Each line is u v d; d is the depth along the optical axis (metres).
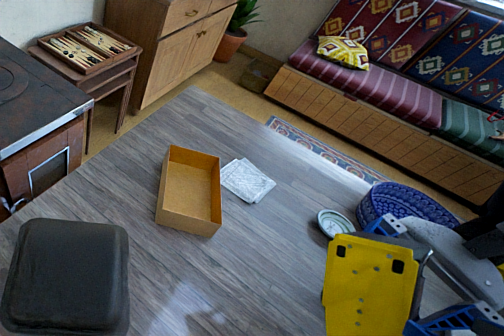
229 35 2.485
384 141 2.019
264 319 0.525
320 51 2.029
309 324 0.531
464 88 1.940
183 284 0.545
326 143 2.157
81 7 1.493
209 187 0.703
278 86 2.278
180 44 1.763
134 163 0.724
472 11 1.780
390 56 2.092
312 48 2.191
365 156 2.125
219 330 0.503
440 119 1.807
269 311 0.536
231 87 2.473
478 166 1.771
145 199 0.658
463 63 1.885
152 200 0.659
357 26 2.124
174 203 0.660
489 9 1.781
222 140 0.829
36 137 0.722
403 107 1.850
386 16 2.001
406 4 1.917
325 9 2.313
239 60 2.815
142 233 0.601
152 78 1.744
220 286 0.553
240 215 0.668
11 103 0.755
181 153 0.713
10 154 0.684
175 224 0.606
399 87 1.970
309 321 0.535
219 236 0.623
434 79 2.010
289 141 0.872
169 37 1.580
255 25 2.708
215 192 0.658
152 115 0.857
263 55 2.803
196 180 0.713
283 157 0.820
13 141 0.672
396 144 1.983
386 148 2.035
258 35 2.739
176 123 0.849
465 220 1.840
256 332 0.509
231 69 2.677
